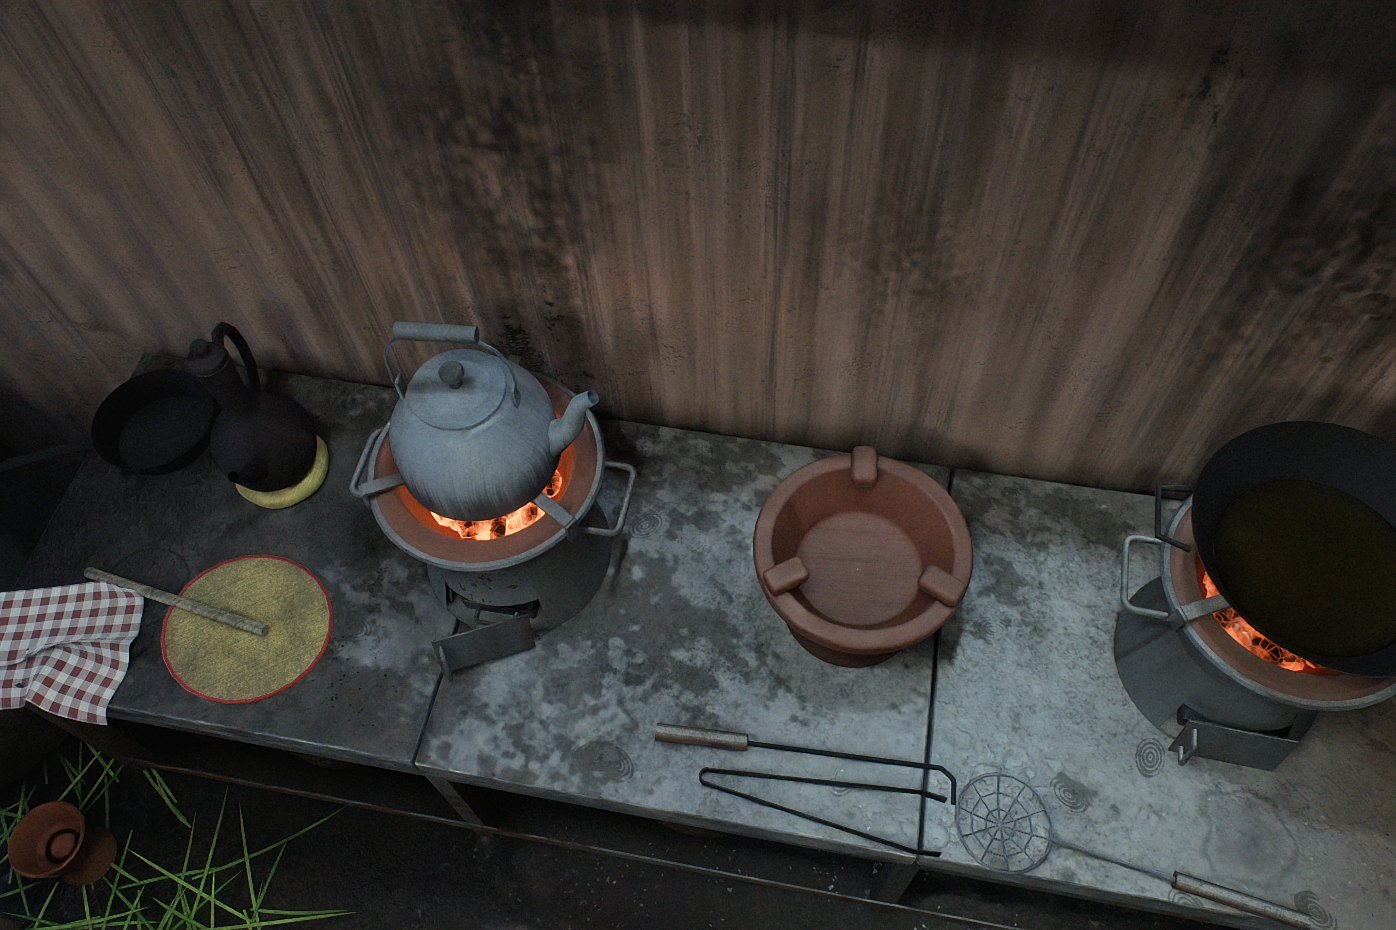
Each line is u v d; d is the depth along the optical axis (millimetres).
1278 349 1198
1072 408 1363
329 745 1332
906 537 1330
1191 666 1225
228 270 1447
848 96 1028
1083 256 1134
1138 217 1088
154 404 1601
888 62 977
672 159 1133
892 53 969
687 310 1344
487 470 1135
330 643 1400
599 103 1090
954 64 972
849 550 1328
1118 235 1109
